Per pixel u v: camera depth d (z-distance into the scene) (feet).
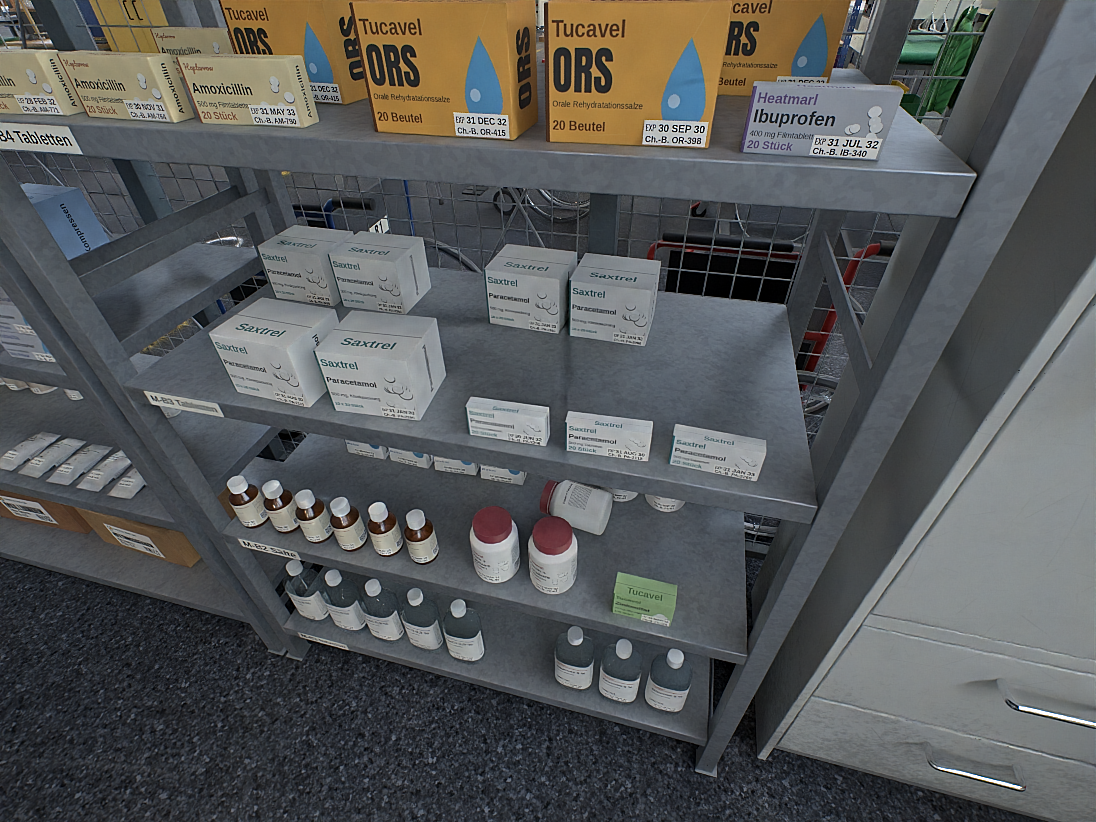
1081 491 1.865
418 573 3.141
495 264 2.863
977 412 1.837
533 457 2.209
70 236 3.588
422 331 2.351
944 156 1.333
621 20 1.286
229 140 1.651
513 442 2.275
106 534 4.636
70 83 1.838
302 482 3.708
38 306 2.428
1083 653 2.361
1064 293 1.513
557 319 2.874
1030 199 1.731
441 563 3.191
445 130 1.550
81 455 3.833
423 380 2.376
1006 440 1.815
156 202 3.985
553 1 1.317
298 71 1.606
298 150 1.614
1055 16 1.045
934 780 3.417
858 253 3.613
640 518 3.427
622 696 3.555
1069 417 1.710
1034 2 1.884
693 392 2.520
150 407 2.800
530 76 1.557
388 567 3.175
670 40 1.289
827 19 1.758
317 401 2.508
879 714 3.099
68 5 3.272
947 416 2.023
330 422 2.400
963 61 11.196
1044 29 1.073
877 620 2.574
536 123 1.672
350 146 1.564
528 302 2.860
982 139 1.242
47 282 2.276
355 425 2.375
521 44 1.452
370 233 3.217
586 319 2.821
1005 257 1.816
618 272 2.768
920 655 2.659
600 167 1.425
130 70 1.668
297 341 2.318
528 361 2.735
